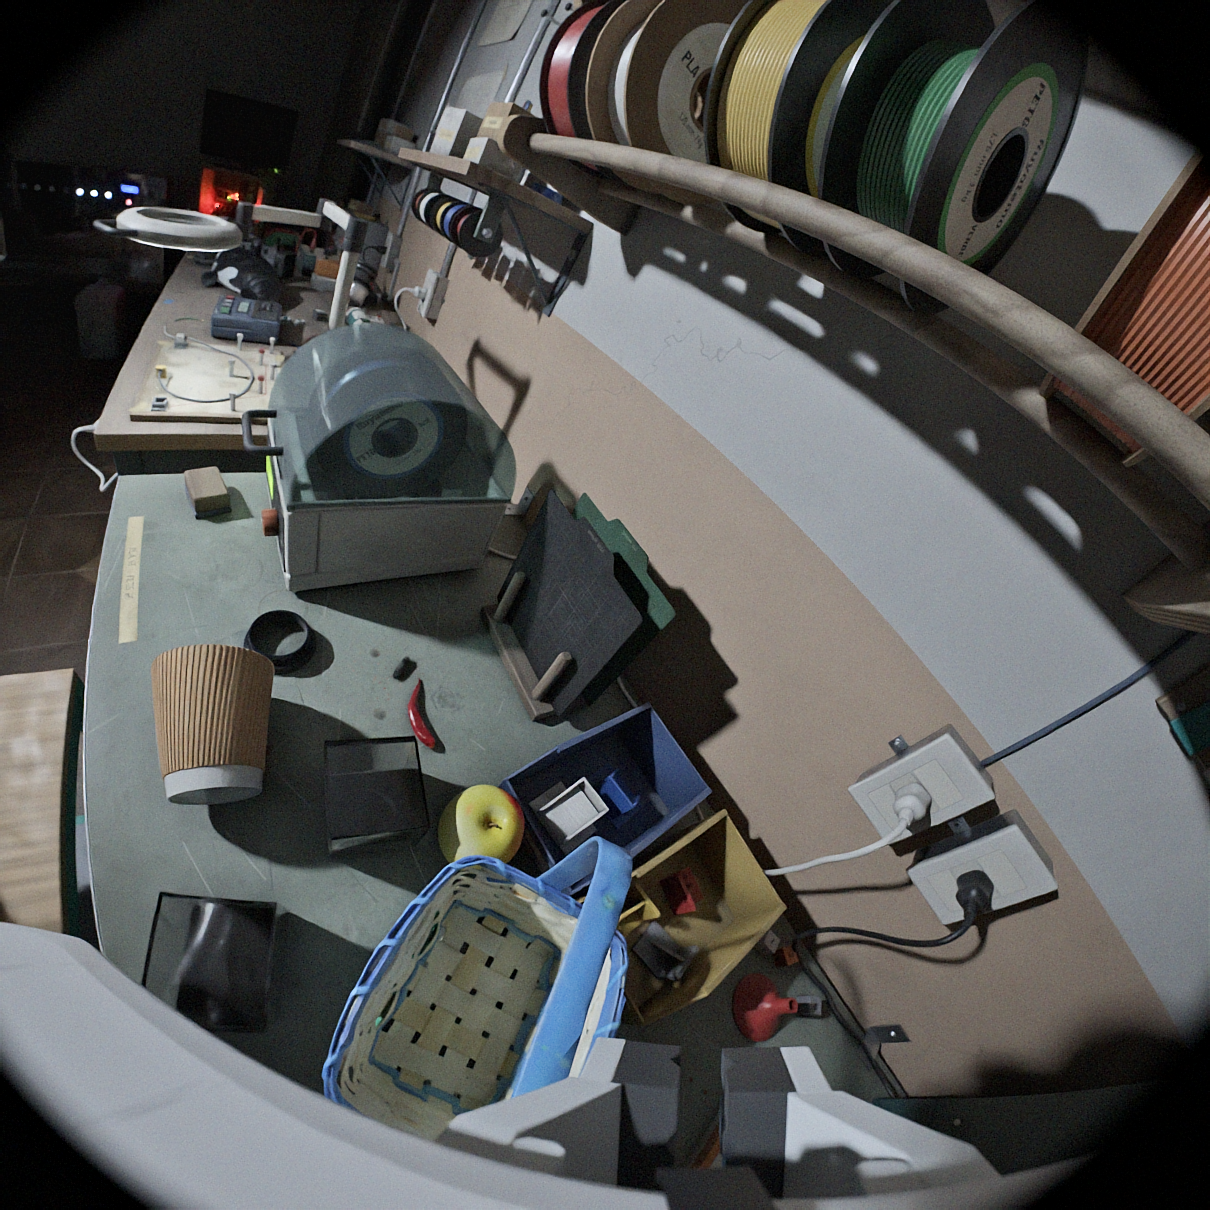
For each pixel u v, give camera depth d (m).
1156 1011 0.167
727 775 0.520
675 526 0.540
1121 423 0.120
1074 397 0.166
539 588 0.503
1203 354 0.087
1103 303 0.112
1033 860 0.245
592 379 0.615
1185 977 0.157
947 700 0.329
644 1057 0.051
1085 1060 0.201
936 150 0.129
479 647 0.535
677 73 0.244
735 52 0.177
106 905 0.197
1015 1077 0.246
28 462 1.021
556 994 0.144
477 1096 0.223
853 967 0.397
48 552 0.918
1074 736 0.250
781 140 0.193
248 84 1.594
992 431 0.279
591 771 0.482
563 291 0.636
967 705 0.316
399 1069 0.221
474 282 0.842
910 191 0.171
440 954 0.289
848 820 0.405
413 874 0.329
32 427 1.100
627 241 0.526
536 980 0.299
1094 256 0.191
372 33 1.173
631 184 0.364
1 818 0.244
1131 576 0.215
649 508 0.567
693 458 0.506
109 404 0.443
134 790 0.255
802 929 0.448
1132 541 0.212
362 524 0.437
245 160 1.551
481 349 0.842
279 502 0.401
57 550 0.939
